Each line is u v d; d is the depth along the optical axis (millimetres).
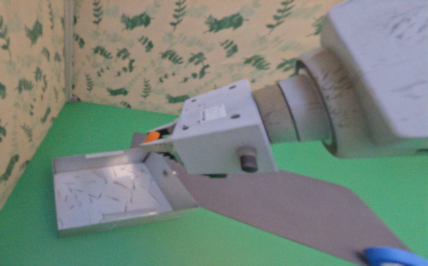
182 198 341
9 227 353
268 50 455
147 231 344
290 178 435
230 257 308
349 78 96
